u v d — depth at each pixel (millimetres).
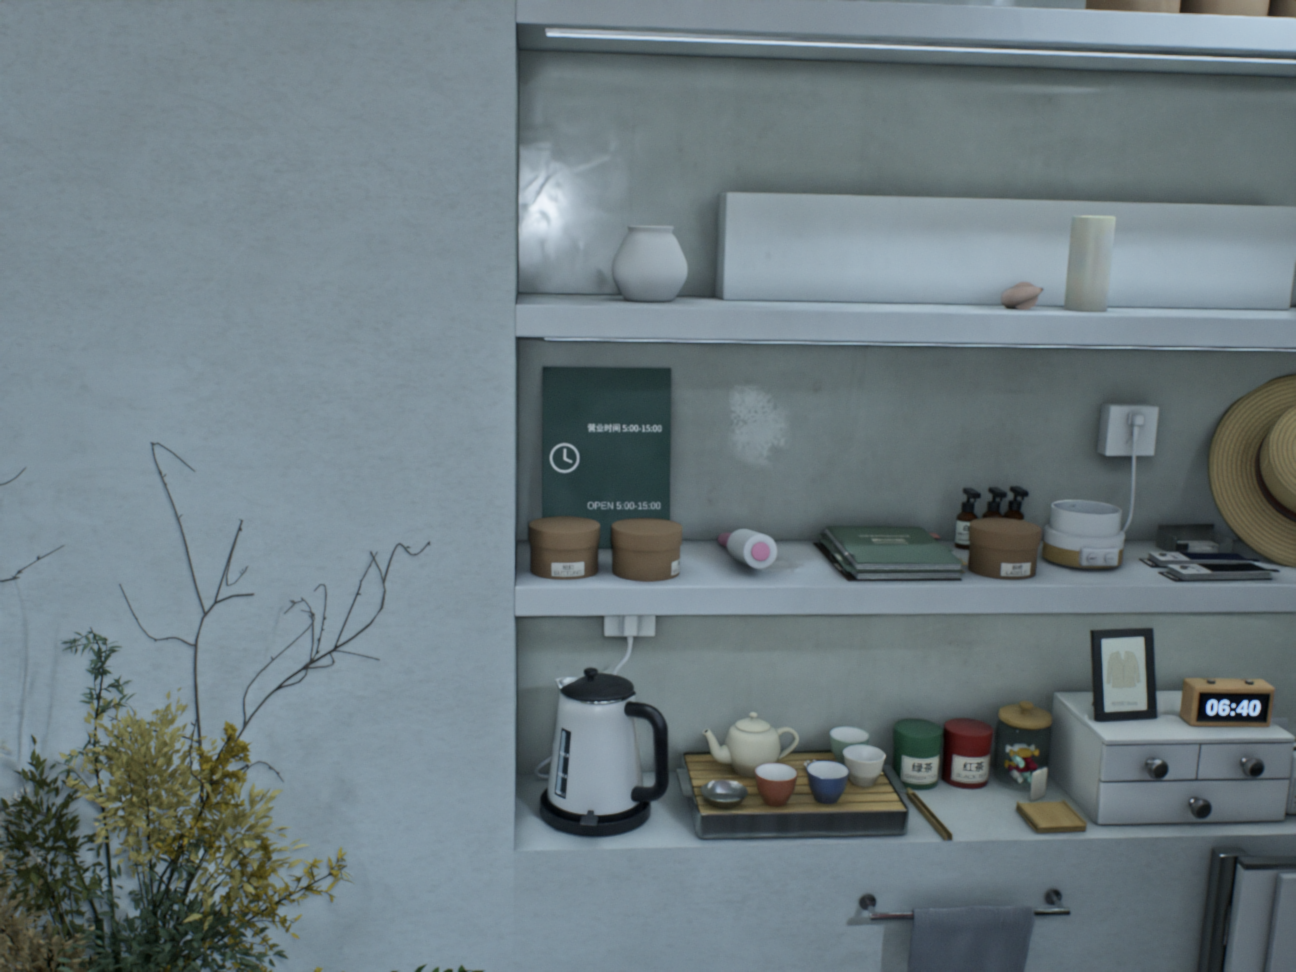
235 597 1816
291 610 1827
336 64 1684
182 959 1514
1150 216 2000
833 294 1981
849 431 2128
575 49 1945
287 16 1667
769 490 2136
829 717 2229
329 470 1791
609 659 2171
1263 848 2047
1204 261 2023
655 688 2189
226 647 1830
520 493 2099
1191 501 2207
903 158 2044
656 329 1790
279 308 1741
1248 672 2283
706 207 2032
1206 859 2042
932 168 2052
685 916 1981
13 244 1694
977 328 1831
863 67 2010
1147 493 2197
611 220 2023
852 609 1901
